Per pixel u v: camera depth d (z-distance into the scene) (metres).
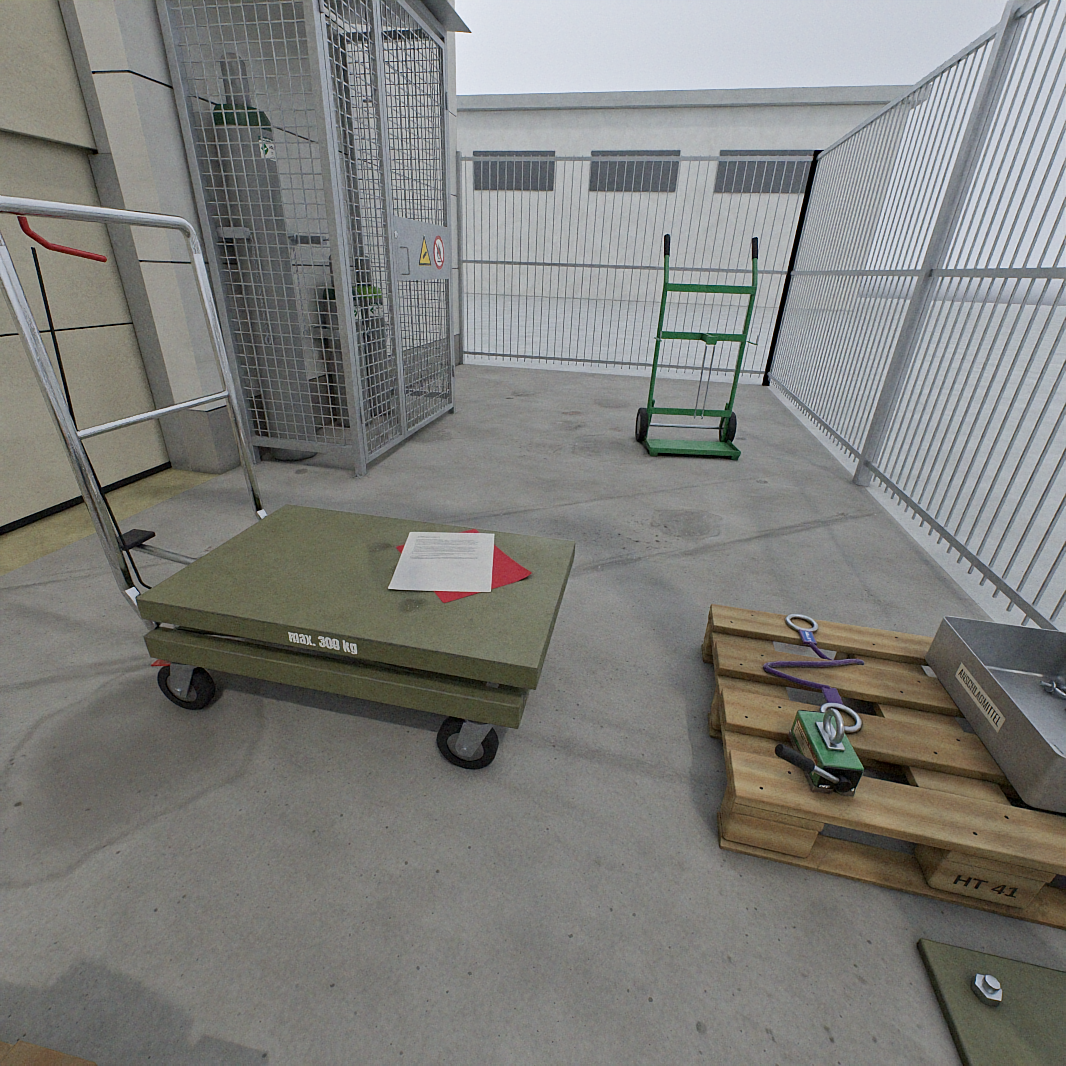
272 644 1.439
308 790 1.047
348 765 1.102
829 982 0.790
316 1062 0.692
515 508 2.306
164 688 1.208
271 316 2.450
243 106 2.134
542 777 1.091
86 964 0.779
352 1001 0.750
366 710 1.239
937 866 0.879
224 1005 0.742
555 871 0.922
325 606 1.070
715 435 3.462
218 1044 0.705
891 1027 0.744
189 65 2.117
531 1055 0.705
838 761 0.893
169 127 2.067
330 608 1.064
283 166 2.702
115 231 2.155
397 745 1.152
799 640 1.307
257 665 1.086
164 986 0.759
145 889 0.874
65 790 1.029
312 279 3.044
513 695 1.005
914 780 0.973
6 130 1.768
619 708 1.271
